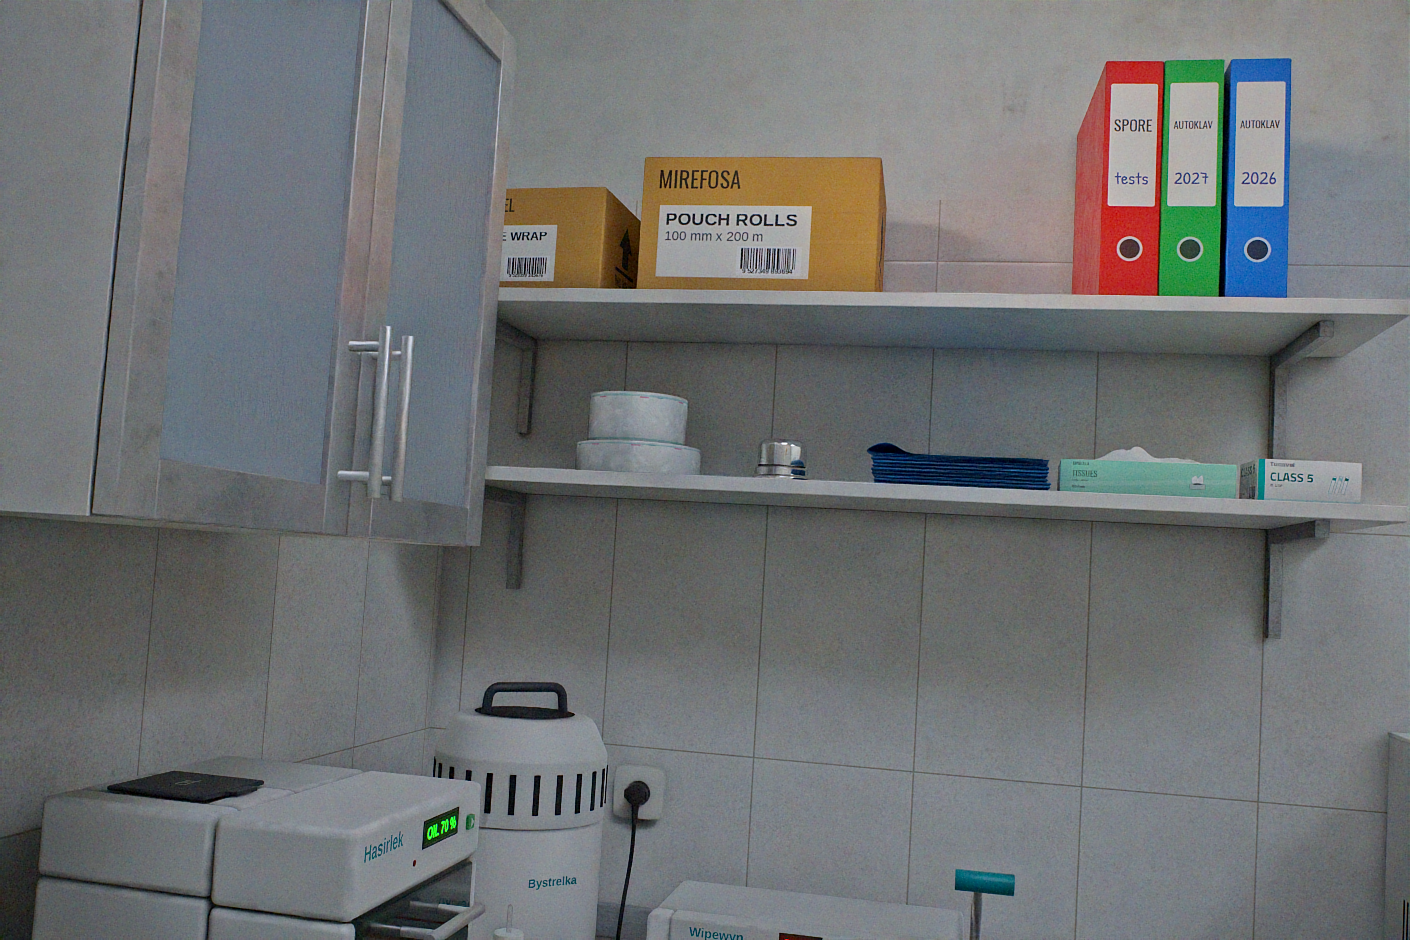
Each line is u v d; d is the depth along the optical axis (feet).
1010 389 6.408
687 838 6.556
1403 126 6.120
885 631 6.435
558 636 6.793
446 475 4.447
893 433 6.512
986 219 6.506
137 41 2.787
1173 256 5.365
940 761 6.324
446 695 6.897
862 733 6.416
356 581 5.998
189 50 2.867
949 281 6.518
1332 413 6.078
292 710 5.471
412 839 3.698
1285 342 5.815
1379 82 6.160
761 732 6.523
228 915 3.403
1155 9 6.416
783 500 6.117
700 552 6.670
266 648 5.245
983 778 6.274
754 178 5.856
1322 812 5.937
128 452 2.725
